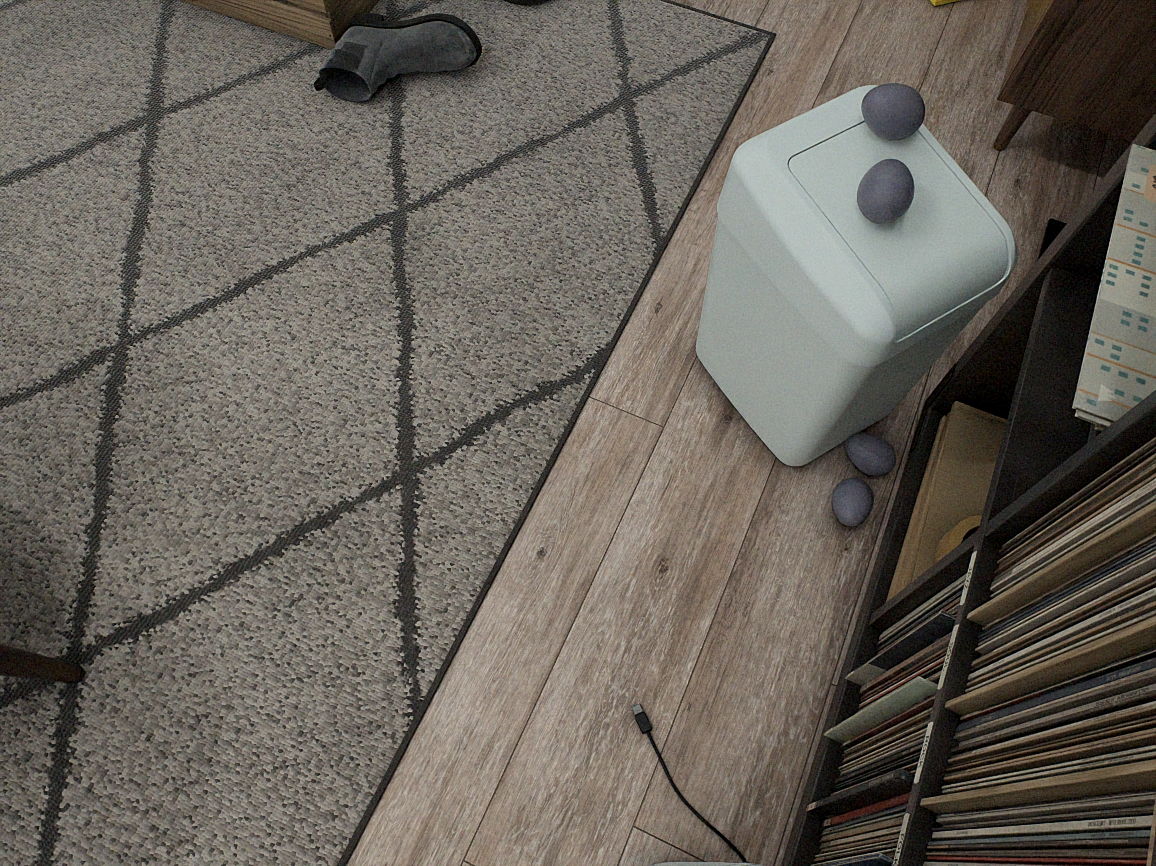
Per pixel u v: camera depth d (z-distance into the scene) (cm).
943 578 95.2
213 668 116.2
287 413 133.8
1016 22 178.0
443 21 159.3
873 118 96.3
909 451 131.7
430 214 152.1
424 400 135.2
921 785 74.0
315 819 108.1
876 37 175.4
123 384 135.7
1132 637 52.1
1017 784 57.9
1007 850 59.4
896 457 132.7
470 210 152.7
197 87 165.1
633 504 128.5
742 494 129.6
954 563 91.2
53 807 108.3
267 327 140.9
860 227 95.8
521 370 138.0
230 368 137.3
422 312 142.7
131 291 143.7
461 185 155.2
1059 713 60.5
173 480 128.5
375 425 133.1
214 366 137.4
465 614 120.2
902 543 121.4
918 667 94.4
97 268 145.6
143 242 148.3
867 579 123.9
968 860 64.3
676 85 167.5
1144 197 78.8
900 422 135.5
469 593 121.4
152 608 119.8
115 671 115.9
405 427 133.0
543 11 176.5
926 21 177.8
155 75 166.4
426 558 123.6
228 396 135.0
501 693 115.9
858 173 98.3
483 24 174.4
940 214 97.4
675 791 110.5
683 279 147.4
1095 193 92.6
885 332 94.3
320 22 164.7
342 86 165.0
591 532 126.4
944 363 140.6
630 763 112.2
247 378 136.5
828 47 173.9
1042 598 70.2
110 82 165.3
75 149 157.5
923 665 92.9
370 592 121.2
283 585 121.5
